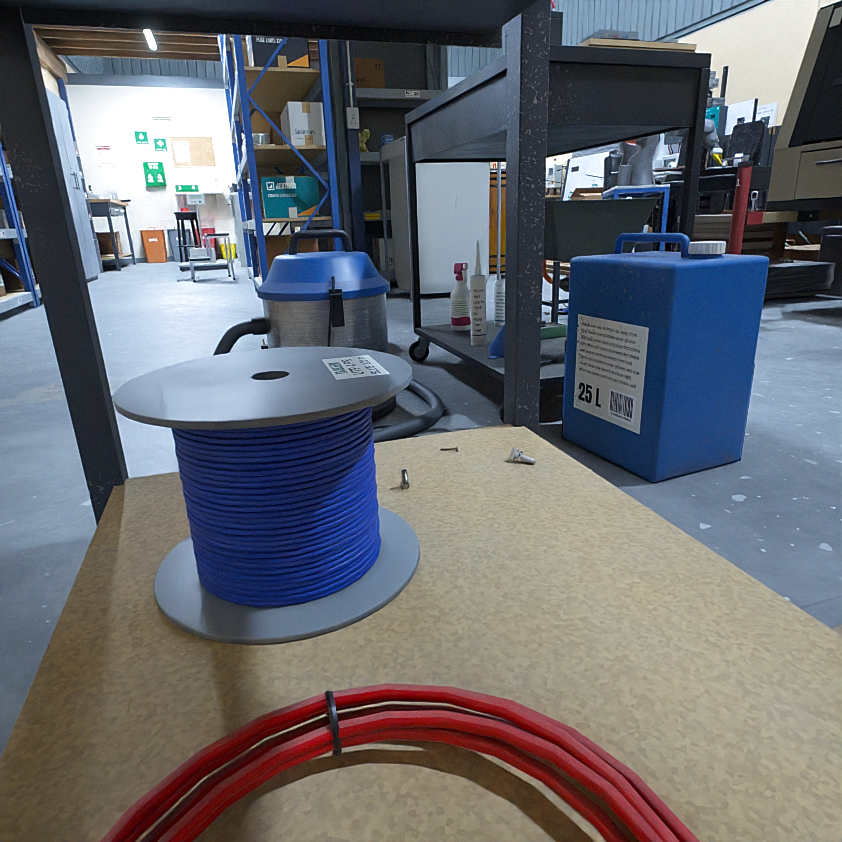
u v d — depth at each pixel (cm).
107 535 69.0
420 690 39.7
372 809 35.8
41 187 69.6
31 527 109.6
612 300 119.2
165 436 155.0
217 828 35.0
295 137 351.7
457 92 157.4
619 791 32.5
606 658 47.2
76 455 144.1
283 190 362.1
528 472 81.9
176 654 49.4
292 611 53.2
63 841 34.5
